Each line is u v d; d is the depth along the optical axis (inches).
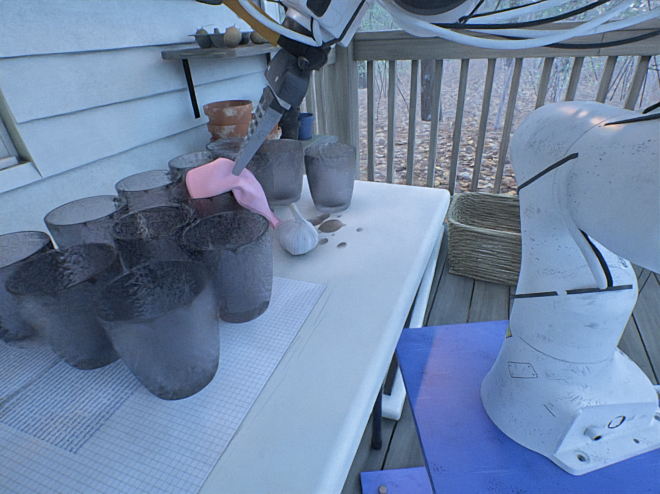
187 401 12.82
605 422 17.60
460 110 72.84
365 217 24.45
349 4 15.28
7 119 29.56
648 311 57.44
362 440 41.83
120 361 14.55
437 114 74.82
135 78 38.08
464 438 19.04
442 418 20.05
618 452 17.71
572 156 12.98
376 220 24.00
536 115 16.15
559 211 14.52
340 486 11.10
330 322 15.96
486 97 70.06
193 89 43.90
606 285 14.08
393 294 17.39
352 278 18.65
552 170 14.01
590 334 15.09
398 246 21.09
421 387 21.81
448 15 13.87
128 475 10.75
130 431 11.95
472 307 60.18
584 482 16.99
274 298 17.49
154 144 41.67
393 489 36.83
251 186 19.22
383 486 36.74
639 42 57.20
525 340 17.05
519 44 13.50
